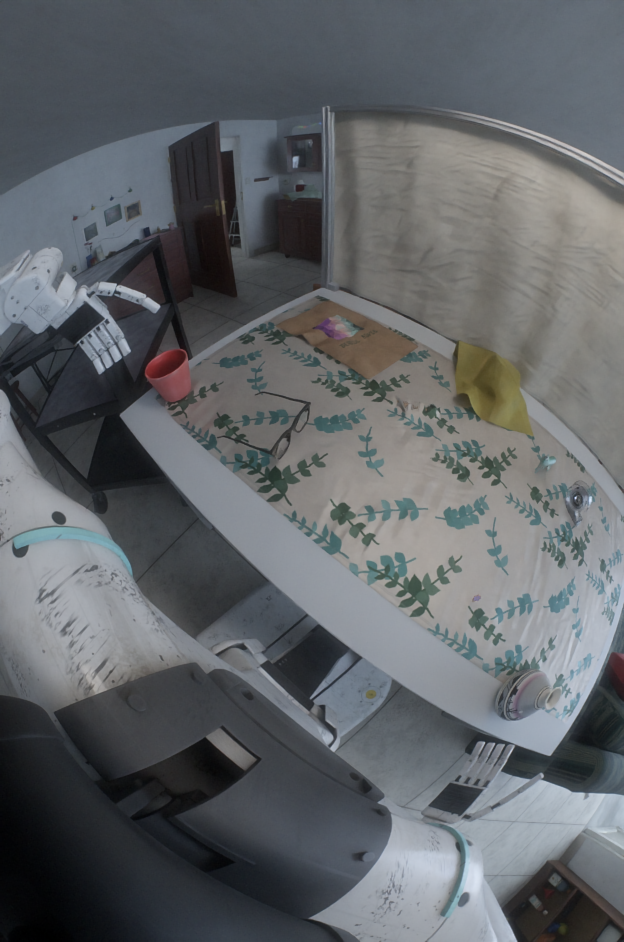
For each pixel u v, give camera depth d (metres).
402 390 0.689
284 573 0.496
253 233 2.654
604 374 0.442
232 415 0.655
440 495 0.559
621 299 0.234
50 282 0.177
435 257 0.622
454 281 0.646
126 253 0.732
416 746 0.827
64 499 0.104
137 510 1.370
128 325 1.069
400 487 0.568
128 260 0.630
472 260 0.551
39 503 0.088
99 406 0.807
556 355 0.557
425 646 0.429
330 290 0.942
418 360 0.747
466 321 0.728
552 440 0.630
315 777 0.068
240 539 0.524
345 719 0.650
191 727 0.061
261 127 1.125
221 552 1.279
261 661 0.448
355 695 0.689
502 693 0.337
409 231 0.600
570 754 0.220
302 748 0.089
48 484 0.106
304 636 0.703
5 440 0.097
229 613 0.809
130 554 1.260
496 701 0.341
